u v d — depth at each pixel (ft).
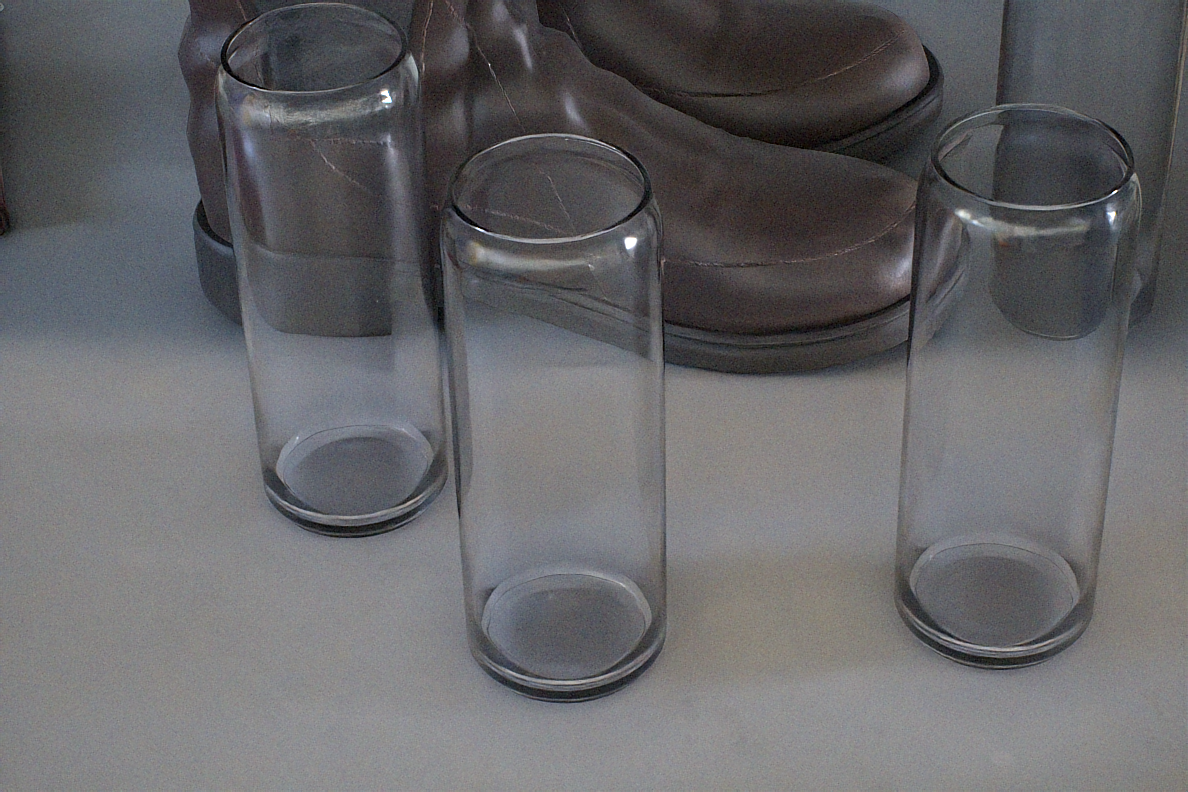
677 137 3.249
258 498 3.056
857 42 3.553
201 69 3.118
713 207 3.184
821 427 3.141
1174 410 3.152
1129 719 2.730
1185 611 2.863
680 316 3.222
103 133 3.726
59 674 2.822
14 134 3.729
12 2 4.046
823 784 2.665
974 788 2.656
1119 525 2.982
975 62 3.832
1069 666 2.797
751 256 3.175
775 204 3.206
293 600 2.911
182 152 3.679
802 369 3.210
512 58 3.123
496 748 2.717
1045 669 2.794
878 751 2.701
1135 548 2.950
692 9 3.548
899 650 2.823
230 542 2.993
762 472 3.074
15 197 3.595
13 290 3.413
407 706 2.770
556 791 2.666
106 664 2.833
